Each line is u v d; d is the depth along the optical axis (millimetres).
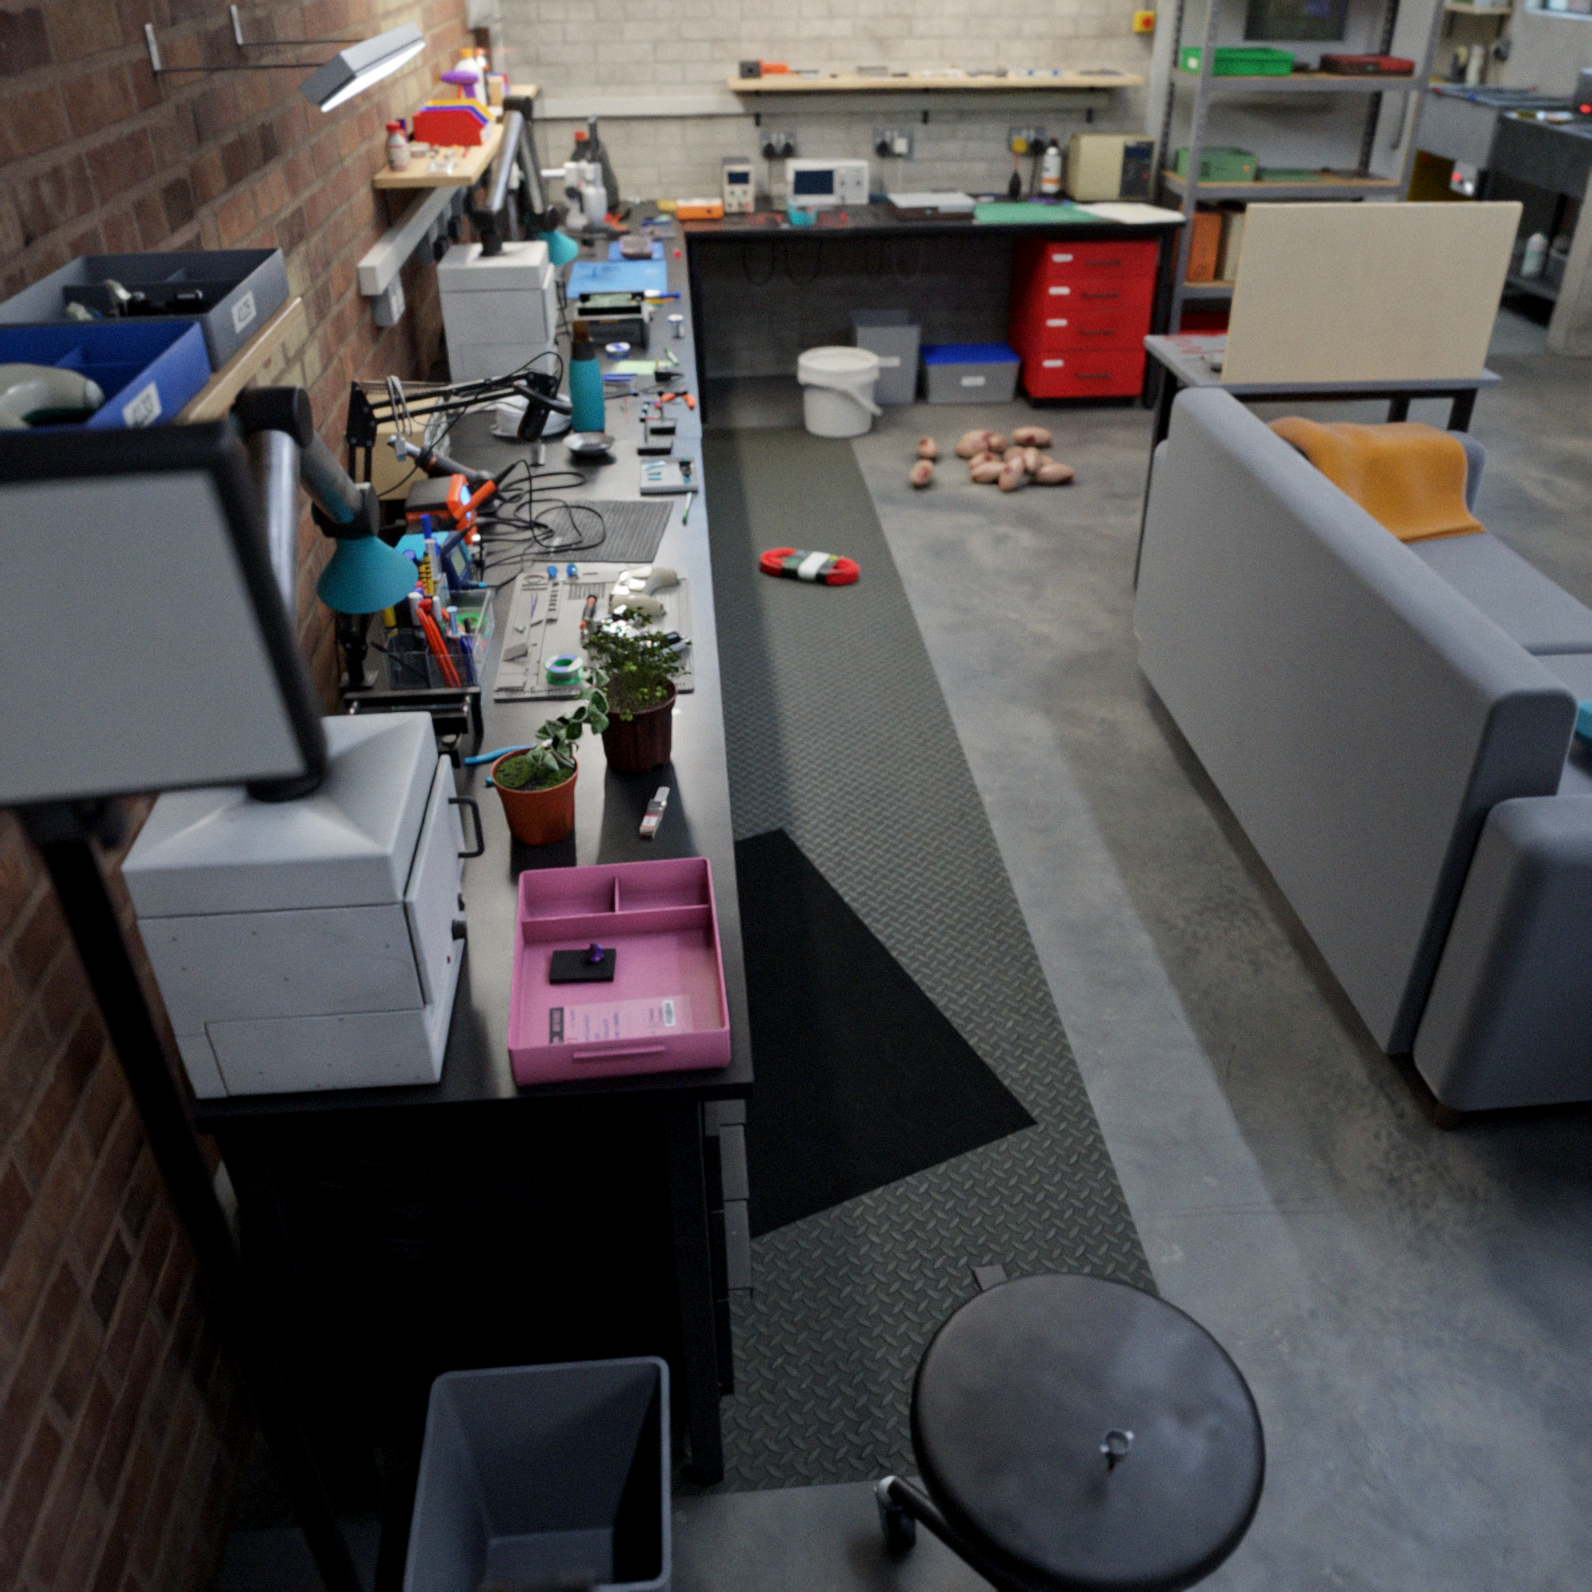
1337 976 2508
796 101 5410
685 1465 1821
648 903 1624
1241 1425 1308
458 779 1868
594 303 3724
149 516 512
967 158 5620
